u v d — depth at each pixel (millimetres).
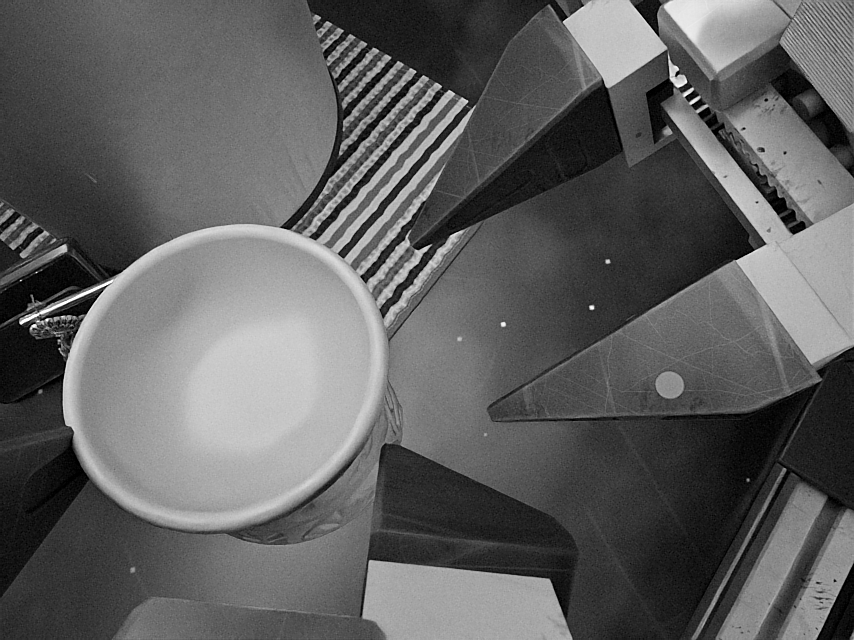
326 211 421
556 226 407
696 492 344
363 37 475
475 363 379
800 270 104
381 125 442
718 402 102
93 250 379
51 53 227
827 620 318
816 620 284
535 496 350
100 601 349
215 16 264
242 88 303
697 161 135
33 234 434
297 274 128
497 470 357
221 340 132
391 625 58
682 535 337
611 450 355
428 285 397
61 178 291
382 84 455
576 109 126
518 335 383
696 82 119
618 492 347
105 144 276
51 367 376
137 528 361
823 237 104
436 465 109
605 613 327
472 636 58
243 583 346
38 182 294
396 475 96
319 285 127
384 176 427
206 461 120
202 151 311
